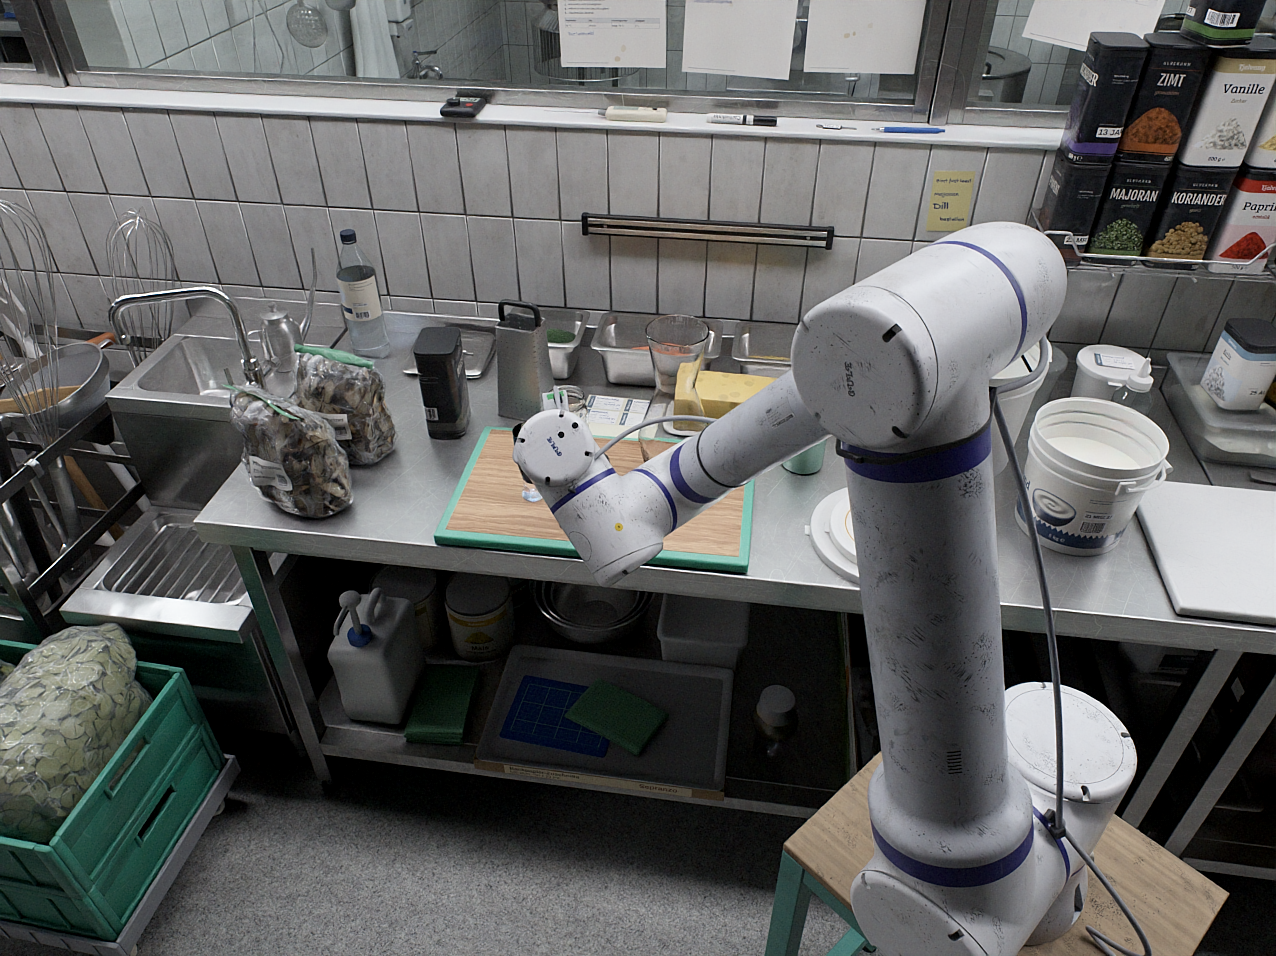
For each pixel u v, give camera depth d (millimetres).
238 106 1898
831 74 4211
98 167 2032
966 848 852
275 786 2168
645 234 1917
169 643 1938
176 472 2050
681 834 2069
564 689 2109
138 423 1977
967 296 676
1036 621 1456
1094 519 1475
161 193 2046
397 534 1580
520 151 1865
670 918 1919
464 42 4219
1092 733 1029
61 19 1940
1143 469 1409
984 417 706
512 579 2284
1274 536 1537
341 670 1960
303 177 1971
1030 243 736
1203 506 1598
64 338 2340
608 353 1891
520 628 2291
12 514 1850
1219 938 1884
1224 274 1714
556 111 1835
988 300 686
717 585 1513
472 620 2108
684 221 1889
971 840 854
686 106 1846
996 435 1616
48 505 1913
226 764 2017
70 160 2029
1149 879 1189
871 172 1788
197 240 2106
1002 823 861
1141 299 1861
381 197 1972
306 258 2092
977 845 851
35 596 1899
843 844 1229
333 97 1946
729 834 2068
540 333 1757
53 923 1737
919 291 663
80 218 2116
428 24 3779
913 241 1860
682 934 1893
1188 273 1727
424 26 3740
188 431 1969
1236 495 1622
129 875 1752
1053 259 743
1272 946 1871
